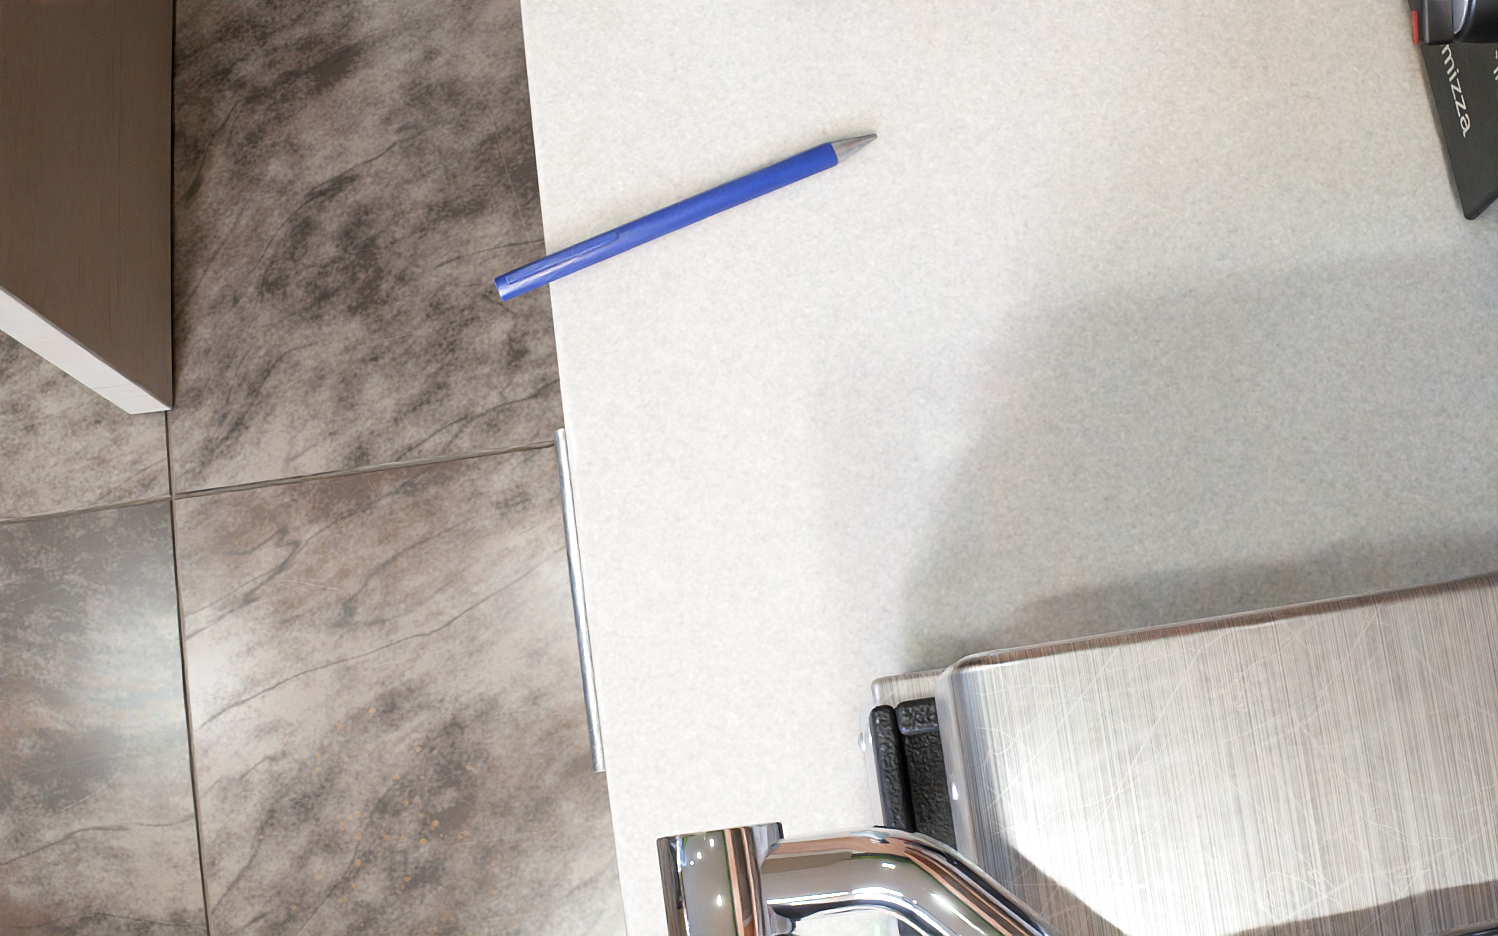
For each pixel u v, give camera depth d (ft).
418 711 4.505
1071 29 1.942
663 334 1.869
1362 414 1.847
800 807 1.765
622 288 1.880
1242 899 1.119
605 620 1.806
